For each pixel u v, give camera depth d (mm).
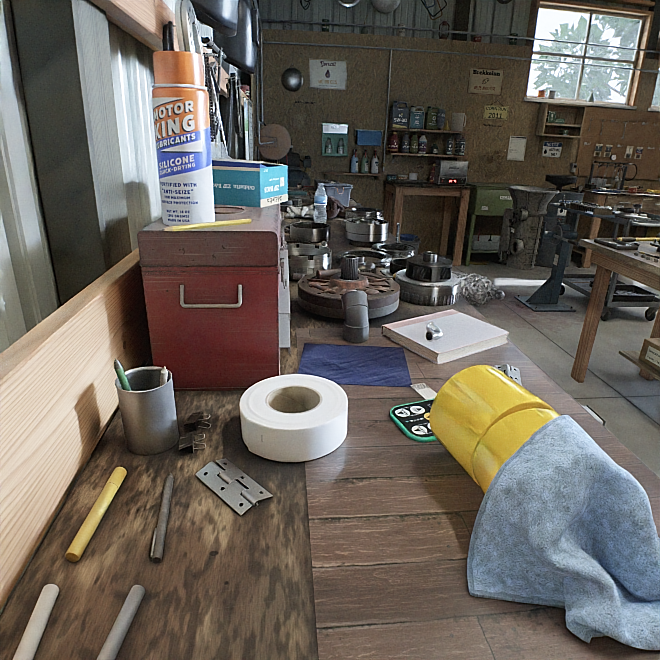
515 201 3899
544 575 465
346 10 5018
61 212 767
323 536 517
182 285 732
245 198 958
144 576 461
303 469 625
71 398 578
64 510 538
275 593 450
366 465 634
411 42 5077
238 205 969
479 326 1062
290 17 5007
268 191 976
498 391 570
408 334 1004
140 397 606
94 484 581
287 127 5293
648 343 2620
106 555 482
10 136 670
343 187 3007
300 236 1978
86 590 442
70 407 574
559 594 448
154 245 706
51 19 662
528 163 5704
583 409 785
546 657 393
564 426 489
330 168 5510
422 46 5102
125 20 827
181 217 723
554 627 420
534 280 5053
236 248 720
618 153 5735
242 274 738
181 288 731
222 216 836
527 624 422
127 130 1197
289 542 510
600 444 691
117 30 1108
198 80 673
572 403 803
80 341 606
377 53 5088
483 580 463
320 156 5447
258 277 742
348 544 507
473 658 392
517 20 5206
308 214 2537
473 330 1038
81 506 545
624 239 2607
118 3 729
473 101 5372
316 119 5290
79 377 602
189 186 708
